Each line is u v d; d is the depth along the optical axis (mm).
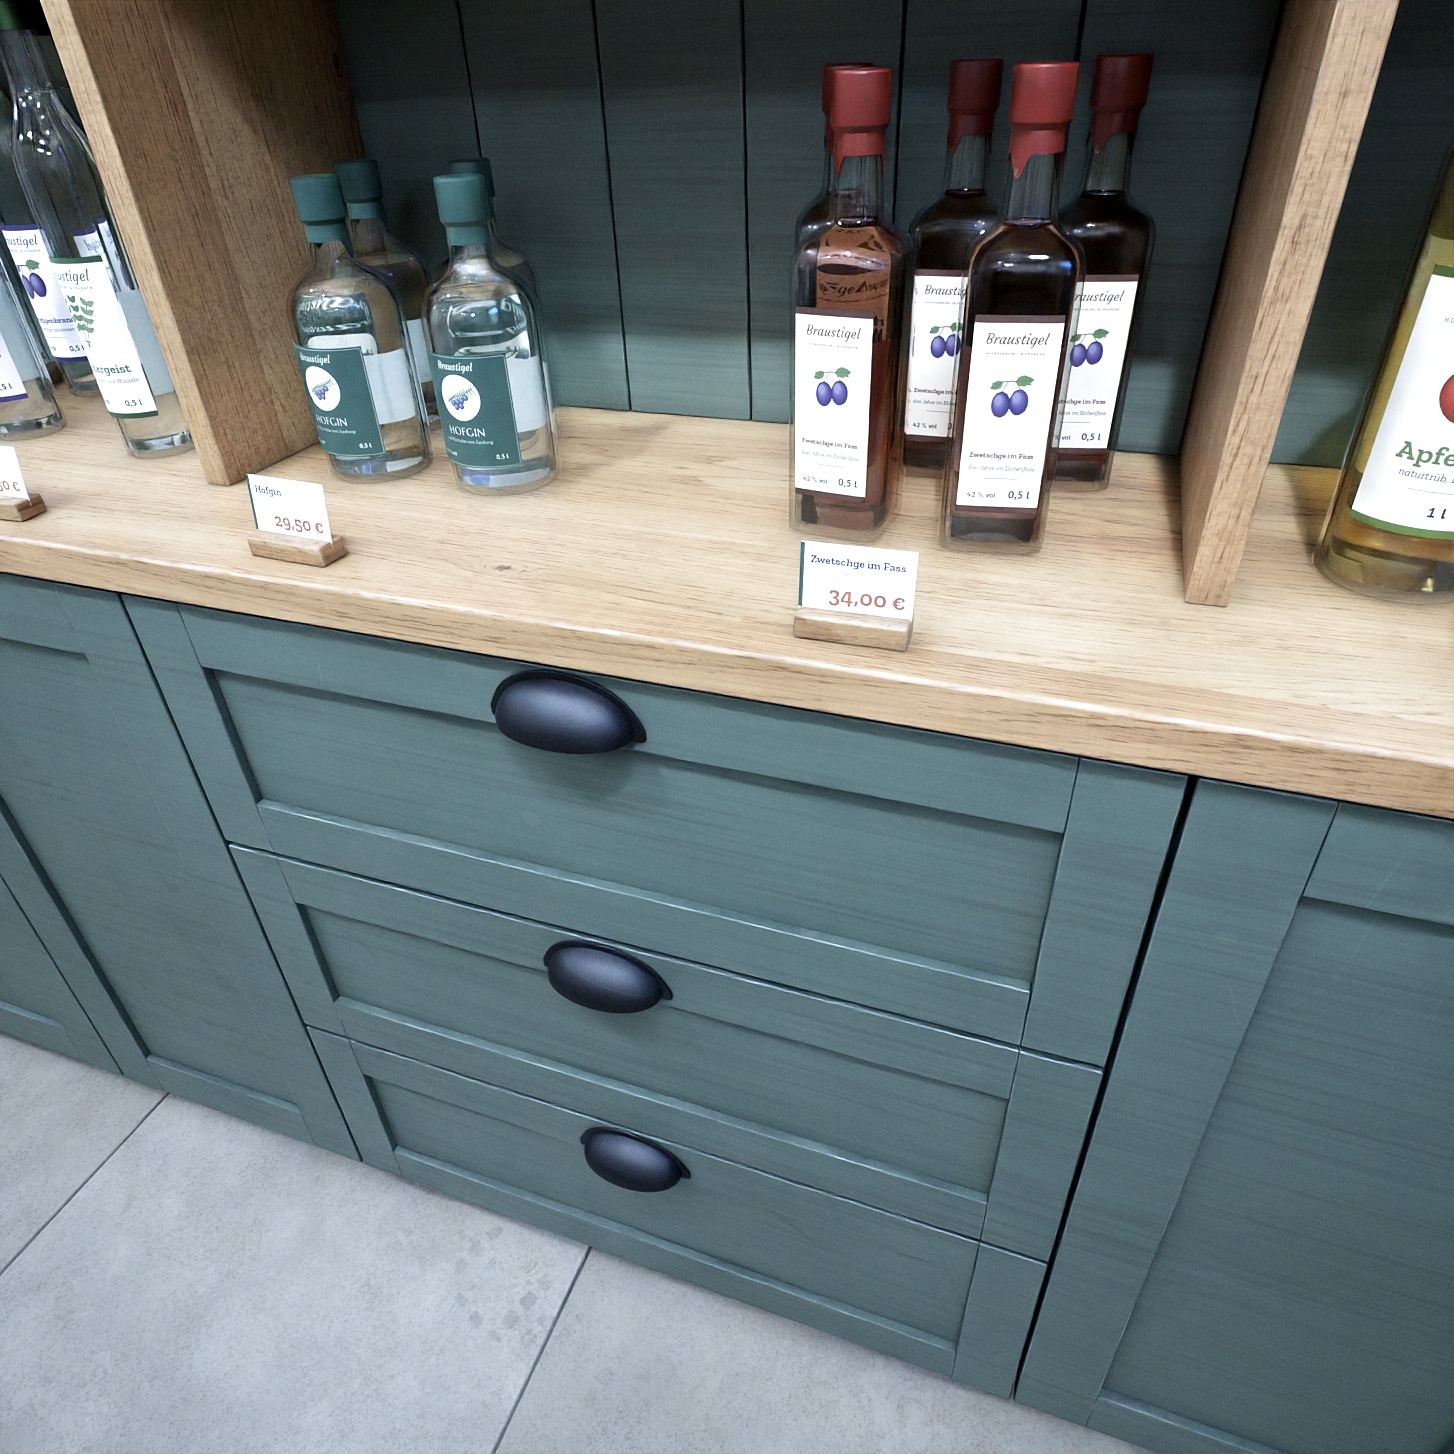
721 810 603
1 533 679
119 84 608
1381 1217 598
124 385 759
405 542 643
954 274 621
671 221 753
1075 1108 628
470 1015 836
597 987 696
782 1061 720
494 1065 853
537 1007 794
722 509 669
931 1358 869
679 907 654
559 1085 833
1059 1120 639
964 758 511
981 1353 835
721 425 814
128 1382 985
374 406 700
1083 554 593
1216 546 517
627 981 695
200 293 686
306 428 800
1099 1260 706
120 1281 1067
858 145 513
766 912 639
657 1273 1054
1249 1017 539
